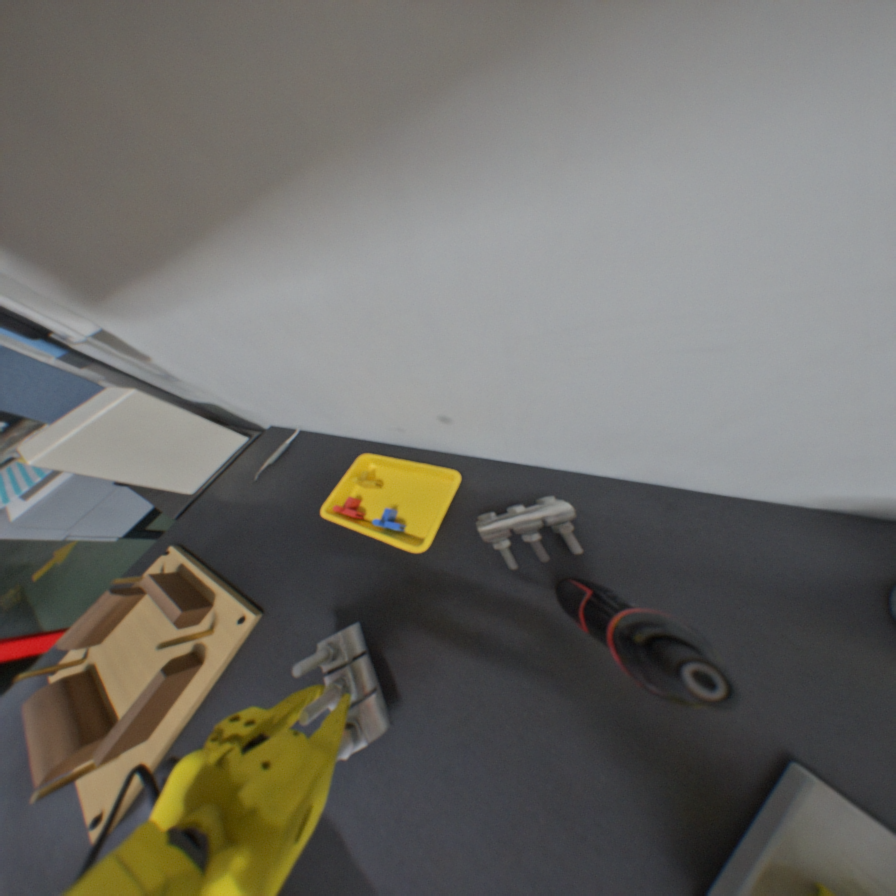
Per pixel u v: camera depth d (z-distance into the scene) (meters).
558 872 0.133
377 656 0.217
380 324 0.151
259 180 0.096
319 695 0.175
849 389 0.104
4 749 0.274
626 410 0.158
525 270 0.098
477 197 0.082
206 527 0.391
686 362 0.114
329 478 0.371
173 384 0.474
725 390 0.122
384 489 0.321
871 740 0.128
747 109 0.054
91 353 0.439
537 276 0.099
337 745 0.128
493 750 0.165
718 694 0.066
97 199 0.127
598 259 0.088
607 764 0.148
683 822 0.130
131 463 0.404
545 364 0.142
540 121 0.064
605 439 0.197
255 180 0.097
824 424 0.123
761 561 0.179
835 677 0.142
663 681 0.078
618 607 0.111
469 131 0.069
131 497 0.802
